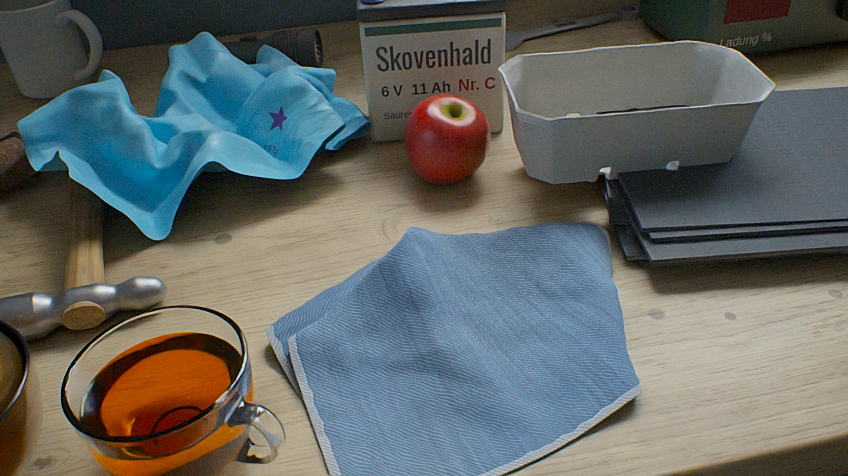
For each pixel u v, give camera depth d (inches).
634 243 19.94
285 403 16.41
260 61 29.53
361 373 16.69
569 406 15.80
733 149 21.21
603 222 21.31
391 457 15.02
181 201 23.34
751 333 17.43
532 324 17.89
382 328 17.25
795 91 24.41
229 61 26.56
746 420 15.41
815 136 22.31
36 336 18.11
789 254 19.54
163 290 19.04
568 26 33.03
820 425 15.21
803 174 20.87
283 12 35.01
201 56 26.84
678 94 23.92
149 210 22.76
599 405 15.62
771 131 22.63
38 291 20.04
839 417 15.35
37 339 18.49
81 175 20.27
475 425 15.49
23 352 14.23
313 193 23.33
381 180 23.75
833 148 21.78
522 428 15.36
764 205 19.80
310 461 15.12
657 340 17.40
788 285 18.73
